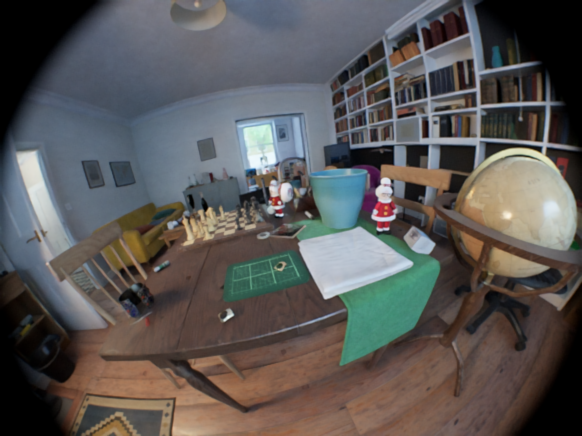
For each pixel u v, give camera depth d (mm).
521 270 207
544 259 124
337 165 3196
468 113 976
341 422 466
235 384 671
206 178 3102
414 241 323
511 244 181
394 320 304
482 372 416
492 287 344
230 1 737
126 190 2376
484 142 958
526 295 229
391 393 523
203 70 1788
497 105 645
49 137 772
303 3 872
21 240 442
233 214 794
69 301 754
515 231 200
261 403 581
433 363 574
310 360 770
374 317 269
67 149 1066
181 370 300
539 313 447
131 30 623
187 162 3145
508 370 345
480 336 573
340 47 1668
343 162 2952
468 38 556
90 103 1215
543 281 307
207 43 1242
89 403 378
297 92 3115
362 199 459
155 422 426
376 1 758
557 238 125
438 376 508
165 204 3334
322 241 439
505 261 236
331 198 444
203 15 654
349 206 447
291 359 789
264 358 808
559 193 116
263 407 563
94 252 438
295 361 776
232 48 1468
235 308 275
